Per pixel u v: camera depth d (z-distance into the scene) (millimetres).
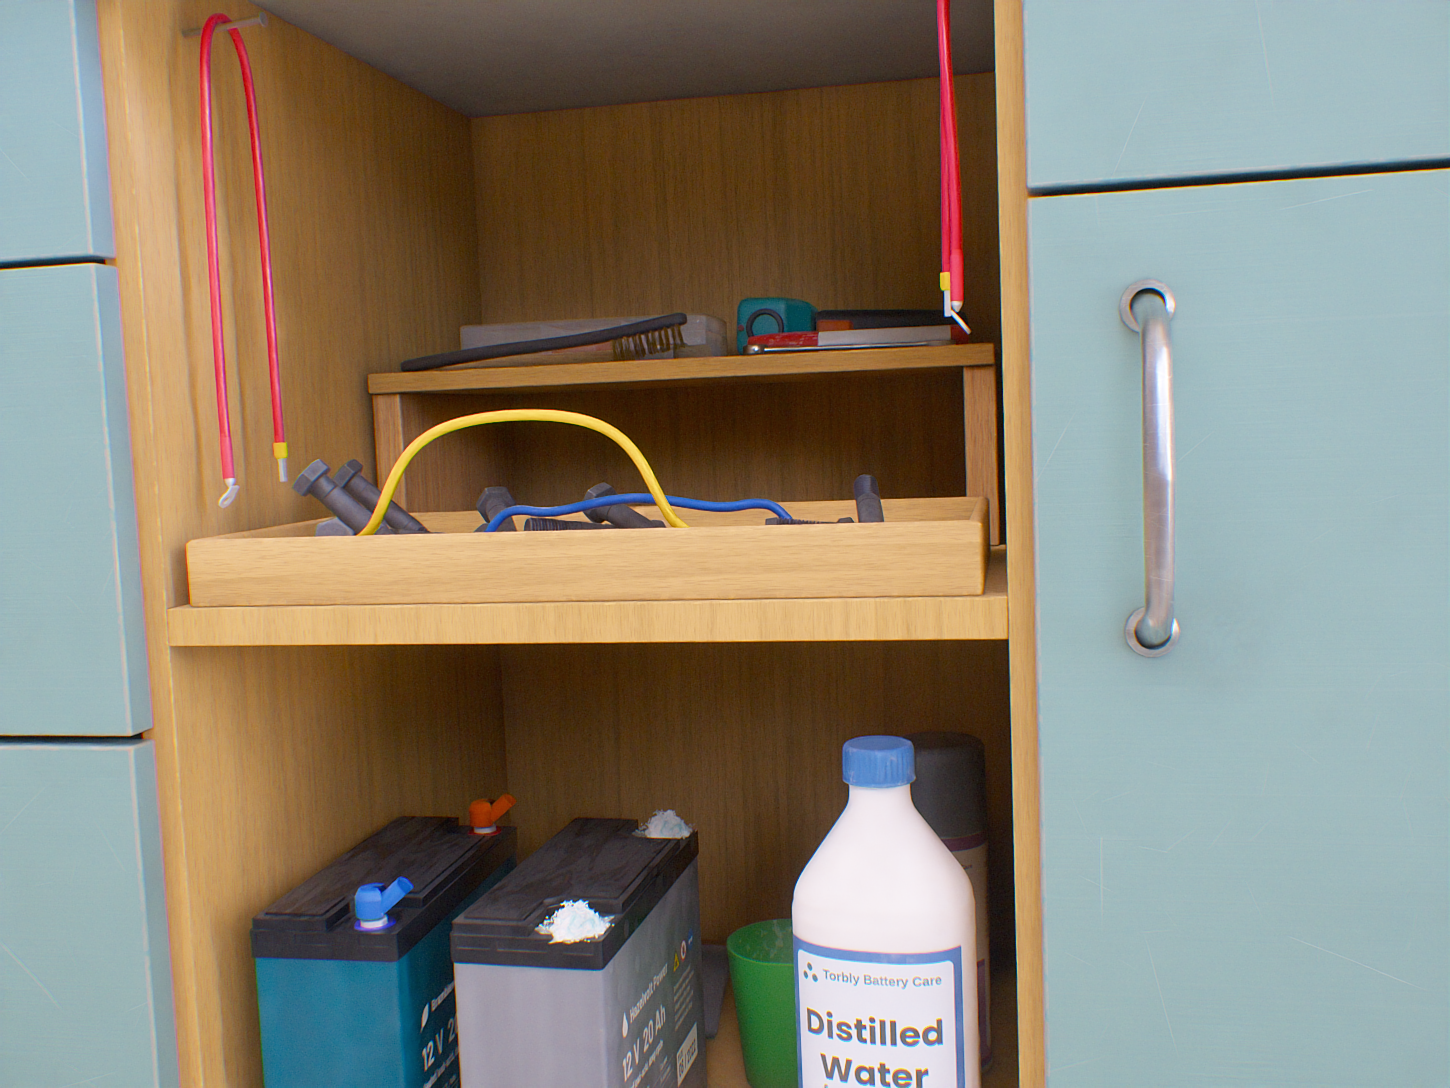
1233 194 548
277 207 789
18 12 644
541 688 1107
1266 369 552
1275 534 557
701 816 1091
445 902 745
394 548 655
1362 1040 568
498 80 963
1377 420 545
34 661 674
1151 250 556
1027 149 562
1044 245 564
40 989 691
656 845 785
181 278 697
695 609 625
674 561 629
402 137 953
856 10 831
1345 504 551
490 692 1088
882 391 1033
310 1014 696
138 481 674
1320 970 569
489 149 1075
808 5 816
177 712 685
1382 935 563
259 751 758
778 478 1054
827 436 1044
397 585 656
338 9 787
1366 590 552
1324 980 569
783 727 1071
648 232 1056
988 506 735
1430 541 546
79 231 648
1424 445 543
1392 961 563
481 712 1069
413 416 903
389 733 914
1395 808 557
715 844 1091
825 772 1068
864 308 1030
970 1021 650
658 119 1047
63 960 687
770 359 829
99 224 653
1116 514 568
